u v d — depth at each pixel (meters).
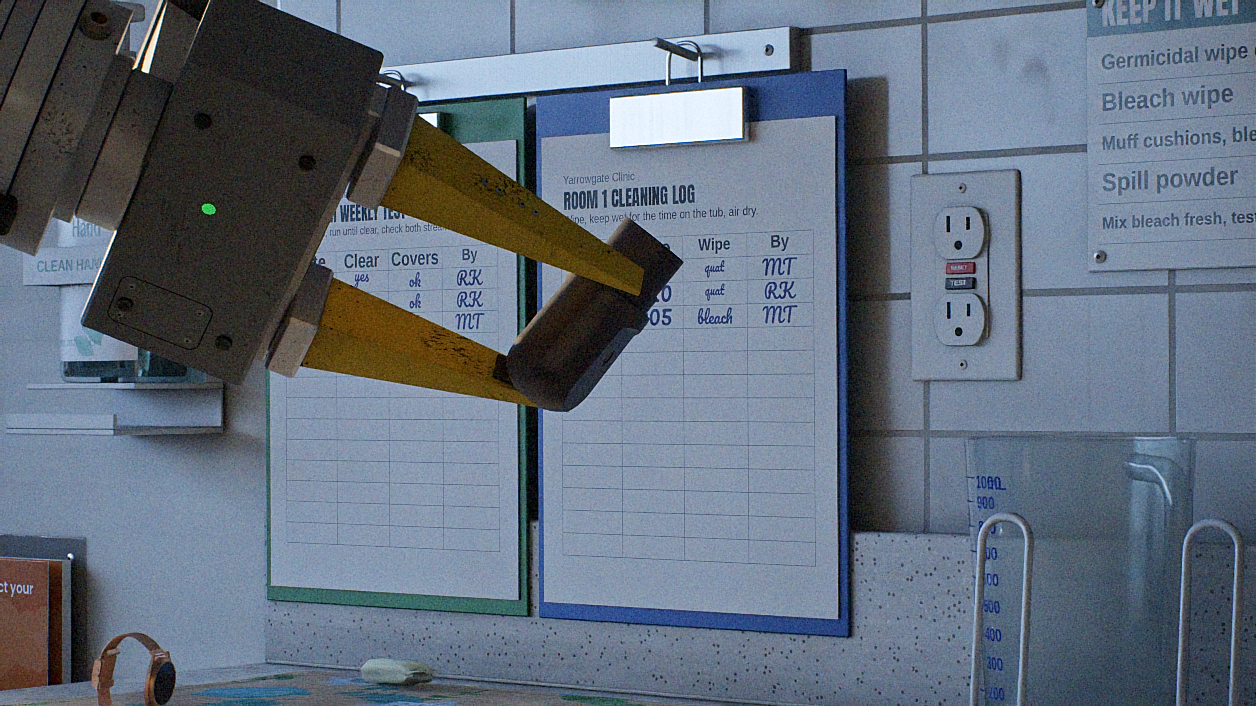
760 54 1.652
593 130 1.716
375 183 1.004
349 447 1.843
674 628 1.680
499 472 1.762
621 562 1.700
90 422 1.888
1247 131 1.465
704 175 1.661
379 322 1.071
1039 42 1.547
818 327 1.610
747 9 1.672
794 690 1.625
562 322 1.047
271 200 1.006
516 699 1.661
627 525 1.697
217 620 1.957
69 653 2.043
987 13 1.568
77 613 2.050
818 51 1.639
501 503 1.761
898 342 1.604
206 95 0.978
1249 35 1.465
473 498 1.775
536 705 1.628
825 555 1.607
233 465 1.948
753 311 1.639
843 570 1.601
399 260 1.816
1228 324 1.475
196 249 1.026
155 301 1.045
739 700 1.647
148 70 1.048
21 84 0.974
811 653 1.618
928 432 1.591
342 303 1.070
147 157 1.001
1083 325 1.529
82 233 1.931
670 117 1.669
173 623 1.986
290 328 1.055
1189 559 1.208
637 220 1.693
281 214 1.010
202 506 1.967
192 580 1.973
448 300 1.789
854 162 1.623
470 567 1.777
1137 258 1.505
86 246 1.915
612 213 1.705
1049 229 1.543
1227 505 1.475
